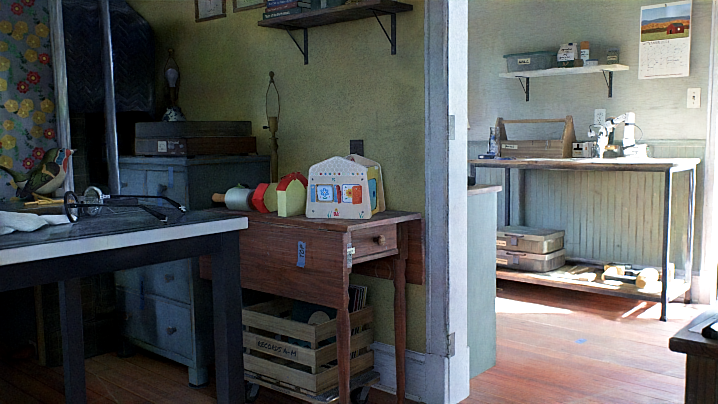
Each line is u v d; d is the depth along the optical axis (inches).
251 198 96.52
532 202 177.47
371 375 96.39
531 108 175.28
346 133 105.22
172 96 122.48
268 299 115.85
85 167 117.66
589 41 163.45
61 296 55.02
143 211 43.30
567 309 148.06
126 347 120.69
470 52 186.02
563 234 166.11
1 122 51.64
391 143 99.30
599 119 163.29
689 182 148.46
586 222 168.09
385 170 100.56
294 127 113.11
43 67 53.74
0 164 51.76
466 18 93.93
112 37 119.11
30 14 52.77
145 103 122.02
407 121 96.93
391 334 102.79
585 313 144.67
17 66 52.27
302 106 111.33
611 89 160.75
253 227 91.87
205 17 125.69
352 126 104.23
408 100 96.46
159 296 110.58
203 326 105.69
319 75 108.02
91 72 116.84
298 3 100.64
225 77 124.42
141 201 111.59
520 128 177.92
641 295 140.76
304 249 85.33
